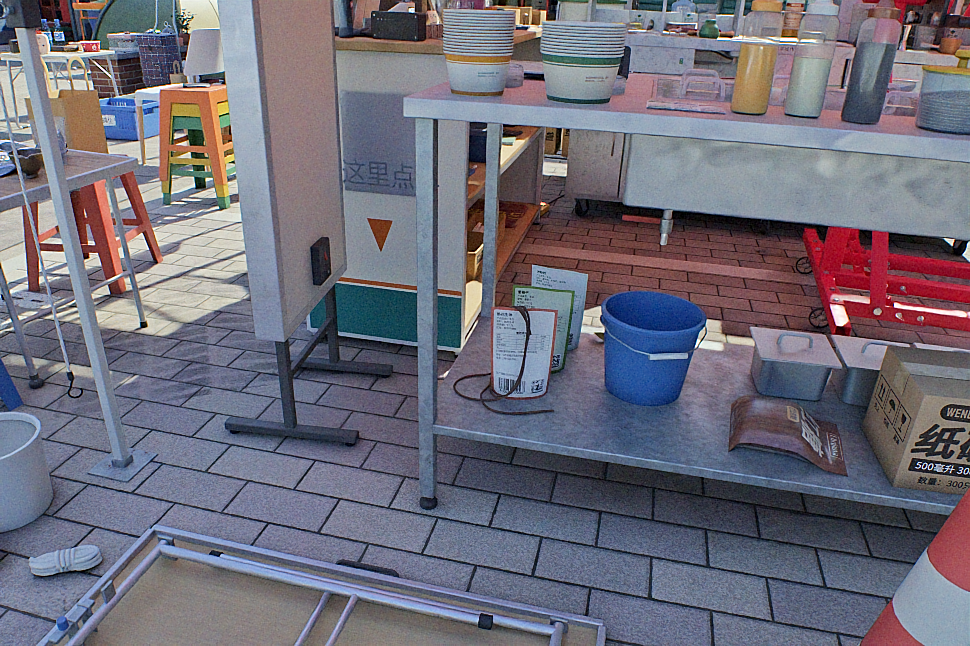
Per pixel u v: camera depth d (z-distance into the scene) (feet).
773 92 4.802
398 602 3.898
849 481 4.209
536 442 4.502
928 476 4.092
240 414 5.954
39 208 11.142
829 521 4.943
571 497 5.114
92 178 6.209
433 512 4.919
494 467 5.410
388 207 6.427
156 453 5.394
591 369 5.391
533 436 4.551
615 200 11.091
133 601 4.019
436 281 4.260
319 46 5.222
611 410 4.866
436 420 4.684
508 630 3.943
